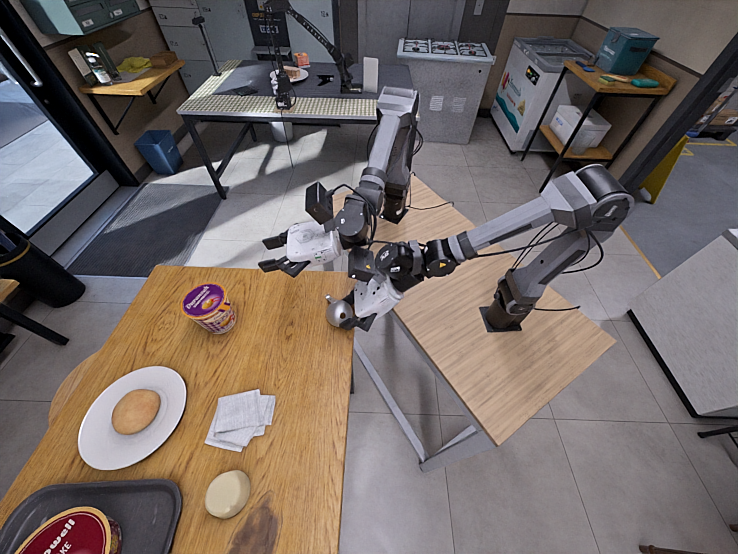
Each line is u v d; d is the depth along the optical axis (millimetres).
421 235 967
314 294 783
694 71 1865
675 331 1529
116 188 2552
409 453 1358
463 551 1151
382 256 572
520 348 718
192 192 2571
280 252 2146
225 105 1997
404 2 2987
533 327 757
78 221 2233
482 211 2511
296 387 627
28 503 480
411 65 2730
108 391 596
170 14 2649
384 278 602
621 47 2067
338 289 795
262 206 2479
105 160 2401
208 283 668
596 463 1352
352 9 2947
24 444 1342
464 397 641
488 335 739
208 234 2247
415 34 3191
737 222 2504
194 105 1984
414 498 1253
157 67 2353
